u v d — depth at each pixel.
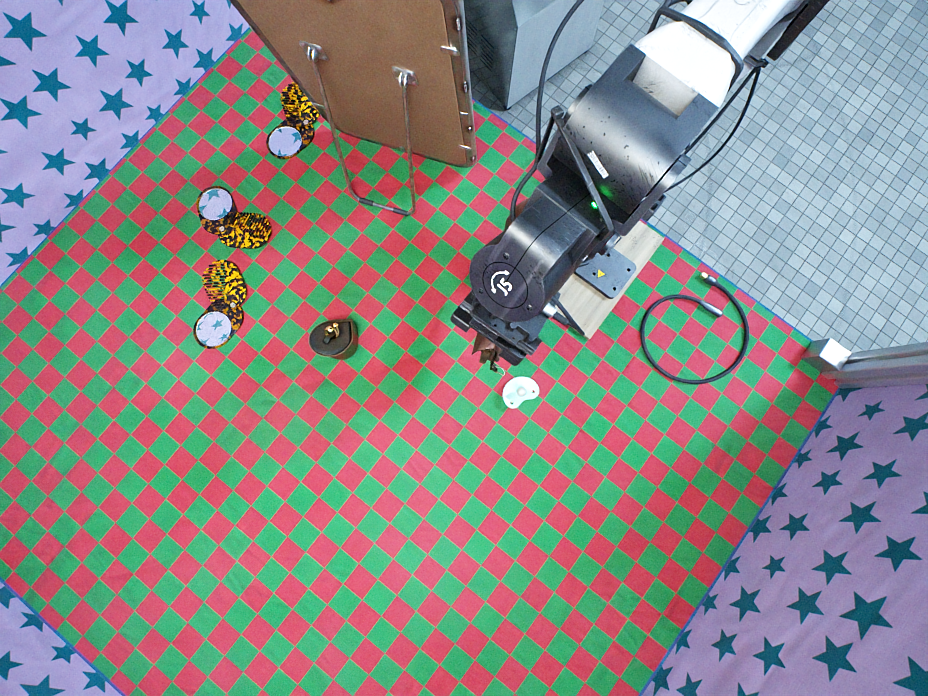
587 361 0.644
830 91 1.577
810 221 1.504
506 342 0.373
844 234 1.498
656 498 0.617
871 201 1.517
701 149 1.538
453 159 0.655
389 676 0.581
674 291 0.661
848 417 0.592
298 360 0.640
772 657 0.461
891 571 0.416
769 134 1.549
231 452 0.620
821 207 1.512
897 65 1.596
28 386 0.630
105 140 0.646
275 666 0.581
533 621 0.592
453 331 0.648
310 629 0.588
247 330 0.645
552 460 0.623
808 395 0.640
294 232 0.668
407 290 0.657
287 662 0.582
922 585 0.385
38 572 0.594
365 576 0.598
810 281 1.473
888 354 0.553
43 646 0.560
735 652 0.503
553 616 0.594
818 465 0.582
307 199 0.676
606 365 0.643
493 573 0.601
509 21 1.208
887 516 0.455
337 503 0.612
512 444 0.626
